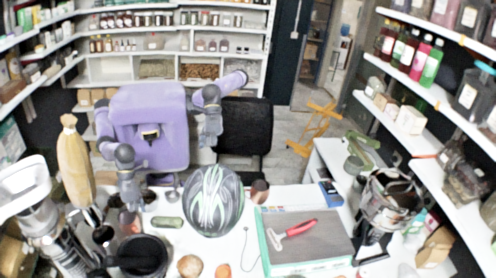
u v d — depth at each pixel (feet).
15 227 2.756
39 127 4.799
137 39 6.637
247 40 7.277
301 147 9.846
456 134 2.971
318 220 3.033
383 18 9.505
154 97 3.813
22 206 1.193
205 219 2.643
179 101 3.847
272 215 3.039
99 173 5.900
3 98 2.713
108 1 5.061
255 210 3.374
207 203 2.642
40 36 3.635
